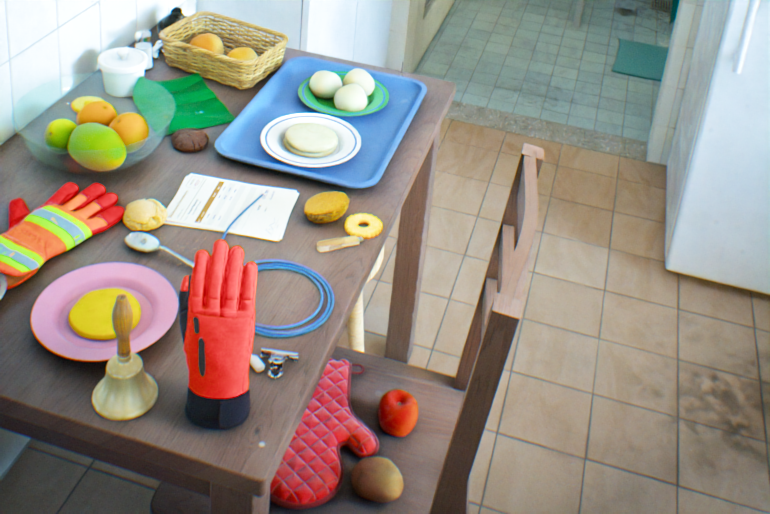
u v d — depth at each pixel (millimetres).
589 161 3289
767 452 2196
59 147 1692
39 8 1787
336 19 2640
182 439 1184
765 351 2500
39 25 1798
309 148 1762
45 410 1207
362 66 2151
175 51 2036
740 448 2195
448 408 1646
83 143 1644
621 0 4683
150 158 1744
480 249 2792
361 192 1701
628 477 2098
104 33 2039
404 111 1971
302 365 1313
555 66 3948
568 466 2112
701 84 2683
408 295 2266
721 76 2461
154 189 1657
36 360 1281
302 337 1361
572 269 2743
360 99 1922
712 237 2630
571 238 2878
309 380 1289
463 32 4180
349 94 1920
